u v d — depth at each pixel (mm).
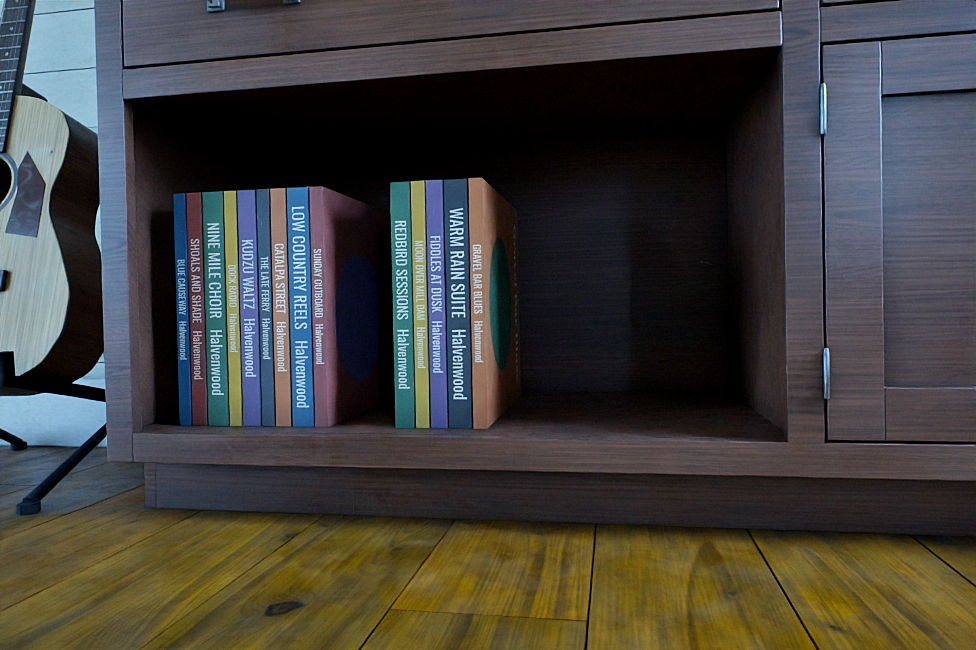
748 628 571
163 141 984
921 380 727
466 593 652
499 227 978
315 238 895
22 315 1057
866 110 724
